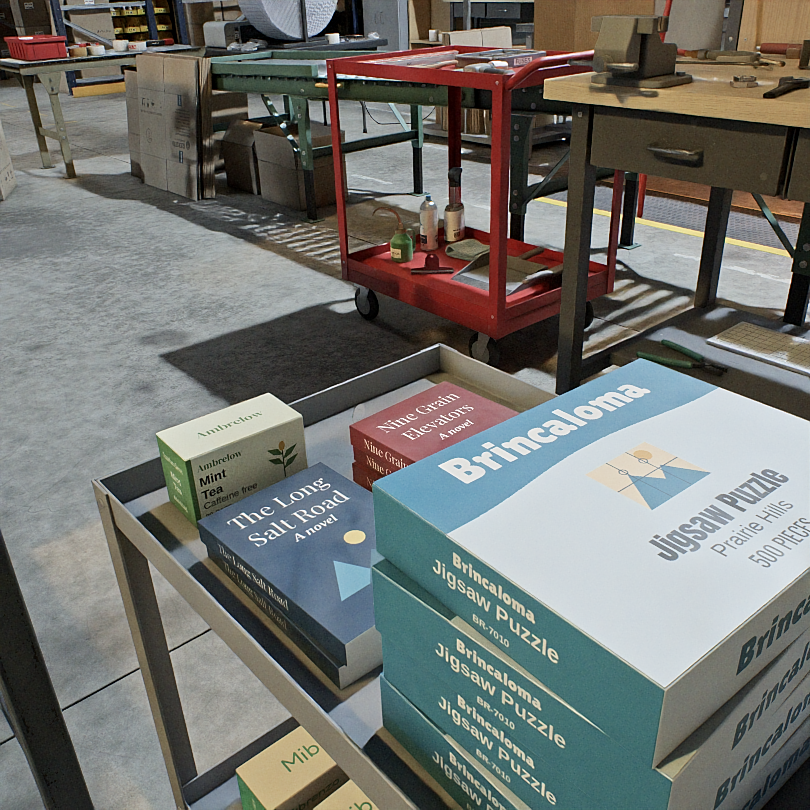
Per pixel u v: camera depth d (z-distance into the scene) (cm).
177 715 96.1
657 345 214.0
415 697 50.7
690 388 55.5
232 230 402.8
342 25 1195.9
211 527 69.3
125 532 76.0
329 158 428.5
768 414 52.0
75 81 890.8
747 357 205.8
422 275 274.8
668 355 208.4
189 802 102.1
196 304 313.7
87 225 419.9
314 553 65.8
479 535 42.0
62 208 453.1
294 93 392.2
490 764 46.3
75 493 200.9
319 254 364.0
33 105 534.0
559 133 554.4
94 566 175.7
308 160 396.9
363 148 419.1
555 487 45.6
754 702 39.8
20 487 204.1
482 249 290.4
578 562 39.8
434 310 256.3
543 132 523.4
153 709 92.1
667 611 36.6
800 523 42.0
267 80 406.0
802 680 45.6
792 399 185.7
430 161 530.3
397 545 46.6
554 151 545.3
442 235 313.9
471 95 303.1
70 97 882.7
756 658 38.6
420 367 102.5
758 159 147.5
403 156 547.3
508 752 44.3
